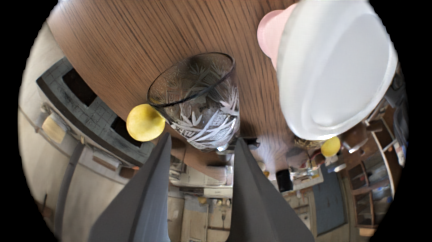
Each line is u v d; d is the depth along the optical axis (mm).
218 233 1518
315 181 1068
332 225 698
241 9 67
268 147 267
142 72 123
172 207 1826
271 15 65
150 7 62
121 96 156
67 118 339
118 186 1035
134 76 127
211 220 1753
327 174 1408
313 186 1447
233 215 64
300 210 1218
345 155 877
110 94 151
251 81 130
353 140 138
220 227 1599
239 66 116
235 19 76
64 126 387
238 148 72
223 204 1917
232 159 339
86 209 472
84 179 621
